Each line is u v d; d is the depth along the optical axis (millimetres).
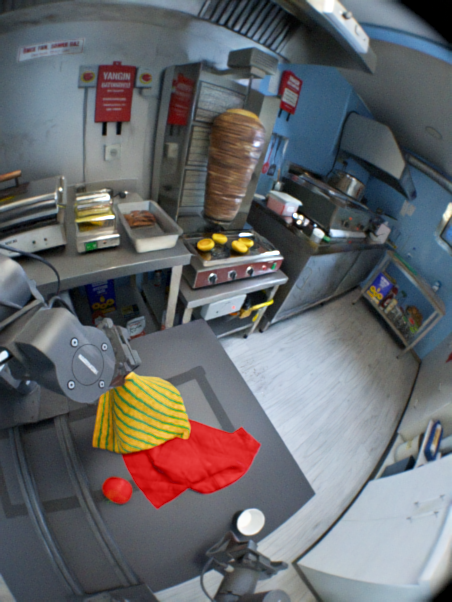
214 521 334
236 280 1041
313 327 1806
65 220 625
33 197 476
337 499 806
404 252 1704
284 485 396
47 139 642
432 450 522
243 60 426
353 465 959
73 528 271
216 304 977
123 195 970
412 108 427
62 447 374
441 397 742
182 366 602
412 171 1190
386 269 2016
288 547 627
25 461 330
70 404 473
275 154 1180
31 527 237
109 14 223
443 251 1173
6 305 136
